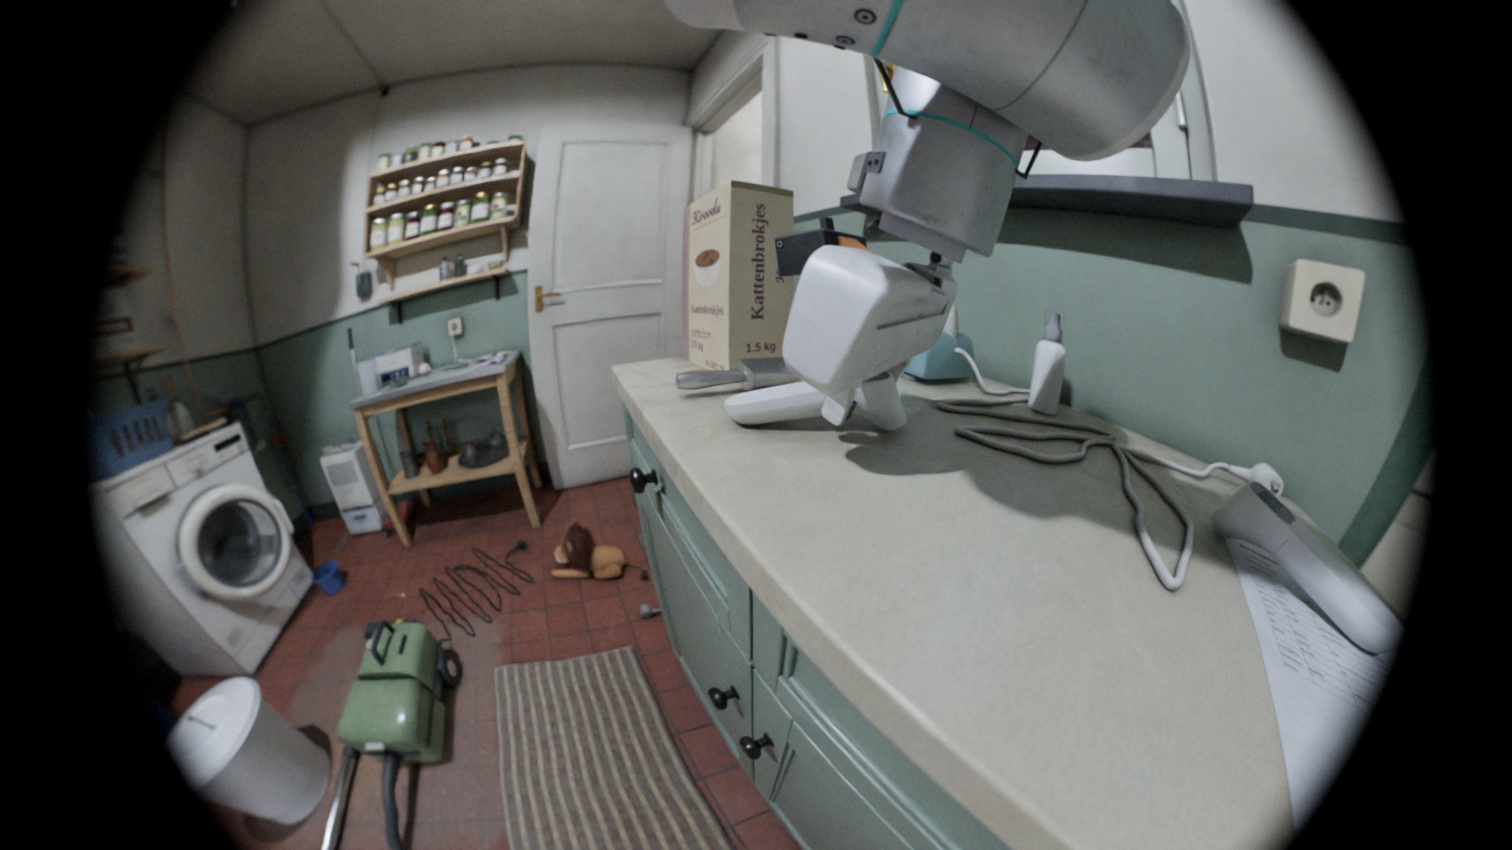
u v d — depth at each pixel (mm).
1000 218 152
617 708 664
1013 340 474
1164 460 190
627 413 555
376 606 642
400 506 1184
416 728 293
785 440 269
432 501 1420
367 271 852
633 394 385
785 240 243
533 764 420
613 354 1712
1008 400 381
